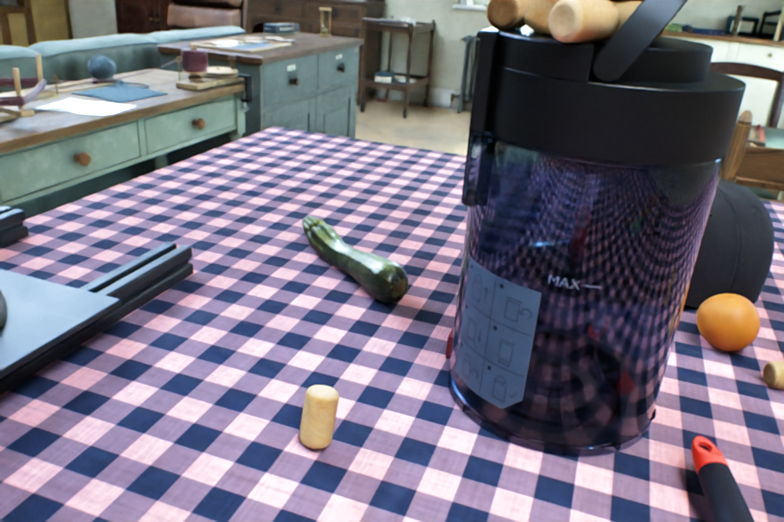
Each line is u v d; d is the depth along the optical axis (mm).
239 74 2246
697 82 377
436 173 1047
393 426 460
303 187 937
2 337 464
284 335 562
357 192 932
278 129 1250
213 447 428
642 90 343
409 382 510
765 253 651
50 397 464
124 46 2375
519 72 372
